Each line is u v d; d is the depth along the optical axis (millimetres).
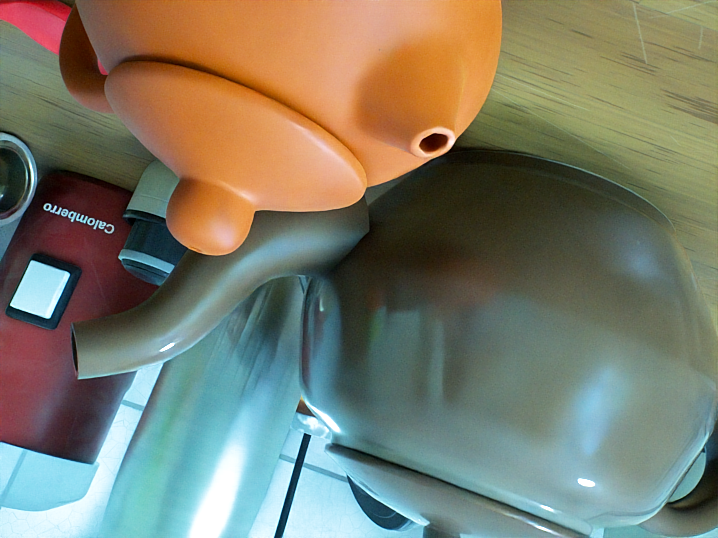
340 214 247
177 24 142
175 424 397
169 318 232
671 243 253
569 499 231
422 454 234
